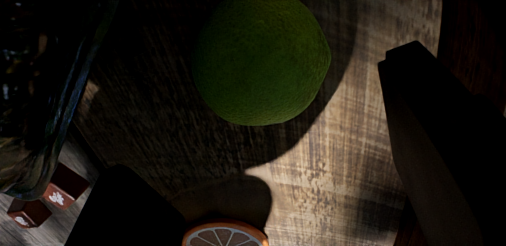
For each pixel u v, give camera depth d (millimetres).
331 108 145
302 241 231
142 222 71
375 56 124
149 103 151
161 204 80
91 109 156
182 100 148
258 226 221
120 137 168
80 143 175
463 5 93
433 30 112
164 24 122
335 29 118
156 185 196
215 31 86
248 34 81
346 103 142
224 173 183
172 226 82
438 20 108
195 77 101
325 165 172
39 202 218
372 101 140
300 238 228
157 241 74
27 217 207
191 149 171
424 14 108
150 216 75
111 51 131
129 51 131
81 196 210
